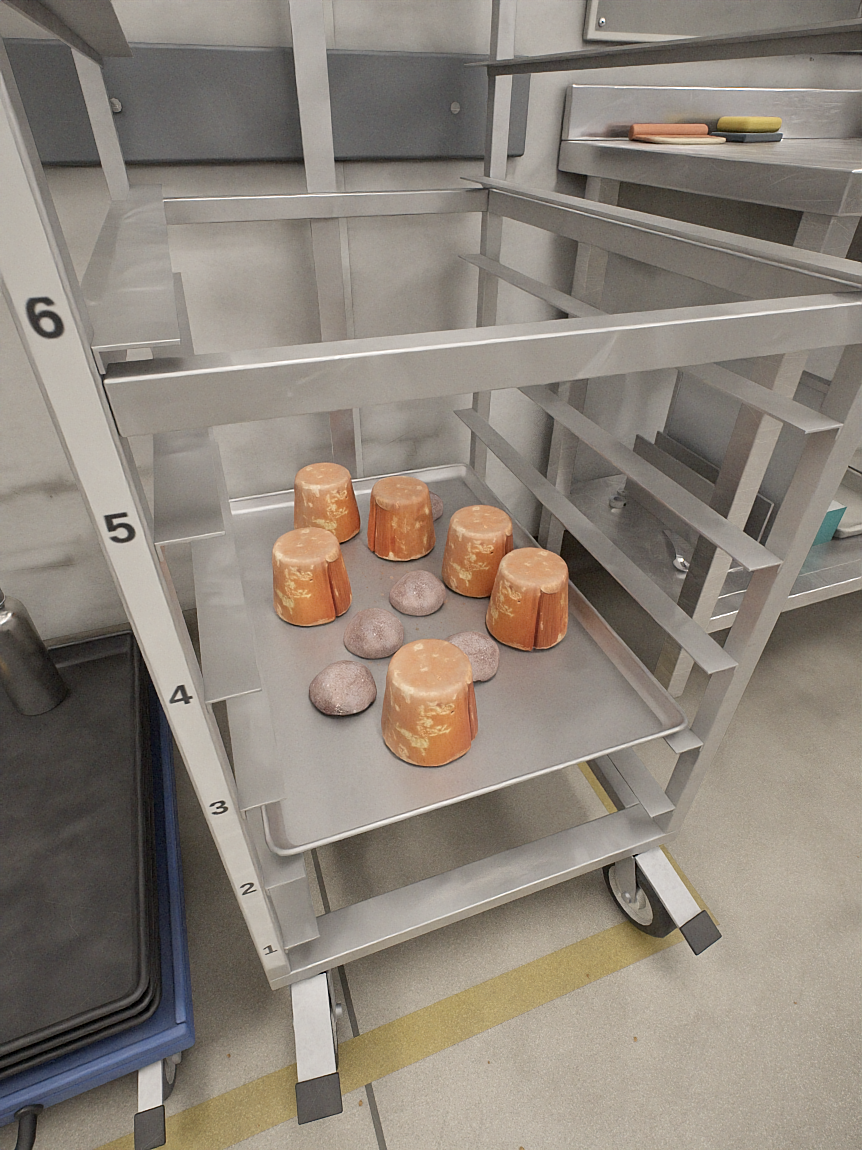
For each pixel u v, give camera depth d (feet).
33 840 2.587
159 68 2.477
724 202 3.754
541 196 2.312
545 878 2.453
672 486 2.075
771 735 3.773
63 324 0.834
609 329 1.123
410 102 2.836
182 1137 2.287
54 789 2.779
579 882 3.051
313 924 2.121
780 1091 2.410
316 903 2.961
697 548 3.056
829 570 3.628
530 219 2.627
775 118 3.194
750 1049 2.516
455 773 2.125
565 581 2.488
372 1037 2.536
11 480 3.243
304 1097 2.085
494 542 2.722
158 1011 2.250
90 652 3.429
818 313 1.263
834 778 3.535
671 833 2.615
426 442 3.986
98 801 2.734
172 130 2.600
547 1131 2.310
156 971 2.252
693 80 3.290
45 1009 2.107
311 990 2.266
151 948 2.240
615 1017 2.601
